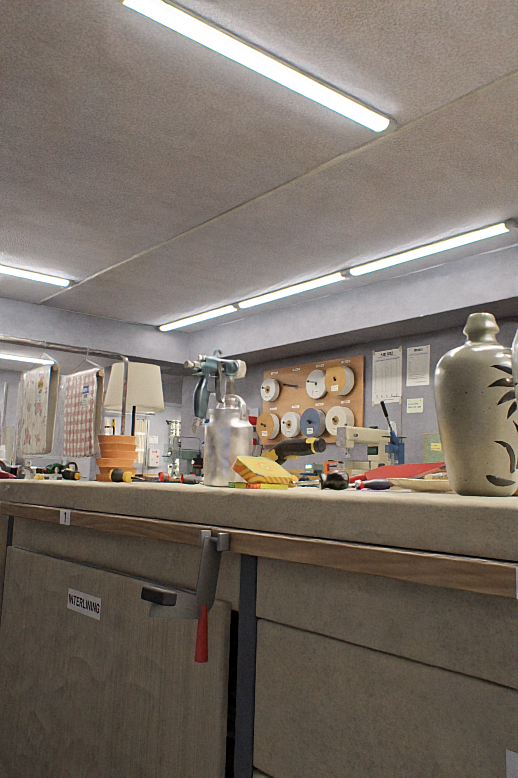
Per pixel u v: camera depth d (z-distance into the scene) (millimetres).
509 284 4211
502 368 951
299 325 5694
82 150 3180
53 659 1454
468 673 715
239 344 6322
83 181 3511
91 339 6333
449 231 4037
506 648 685
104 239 4353
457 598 734
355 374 5671
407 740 763
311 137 2992
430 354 5135
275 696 936
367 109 2722
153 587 920
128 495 1257
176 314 6265
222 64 2492
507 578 634
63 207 3859
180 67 2519
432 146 3041
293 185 3477
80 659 1360
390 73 2516
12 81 2646
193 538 1037
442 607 747
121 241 4379
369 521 801
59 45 2417
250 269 4870
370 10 2190
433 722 740
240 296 5588
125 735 1195
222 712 1004
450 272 4563
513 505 667
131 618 1224
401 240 4207
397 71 2503
